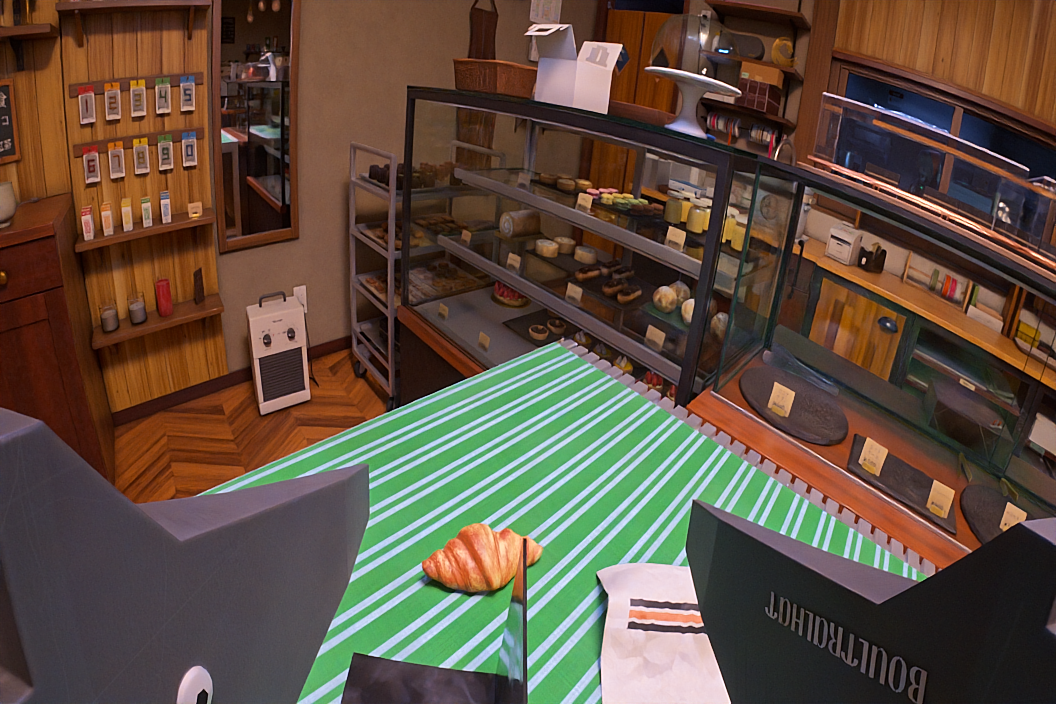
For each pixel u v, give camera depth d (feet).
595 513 1.927
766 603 0.234
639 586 1.430
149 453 5.054
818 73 7.449
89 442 3.860
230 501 0.192
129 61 4.177
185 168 5.207
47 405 3.400
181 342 5.798
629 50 10.442
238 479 1.669
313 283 7.426
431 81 7.997
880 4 6.392
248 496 0.205
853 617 0.172
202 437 5.594
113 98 4.090
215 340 6.240
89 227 4.098
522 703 0.779
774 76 7.272
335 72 6.591
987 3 5.099
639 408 2.662
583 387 2.757
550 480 2.054
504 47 8.974
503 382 2.661
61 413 3.549
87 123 3.973
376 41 6.940
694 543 0.329
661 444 2.404
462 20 8.038
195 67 4.895
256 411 6.331
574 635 1.444
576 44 10.473
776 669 0.218
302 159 6.636
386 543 1.609
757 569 0.246
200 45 4.851
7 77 3.022
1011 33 4.936
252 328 5.777
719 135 9.197
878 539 1.970
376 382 7.584
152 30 4.285
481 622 1.429
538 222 6.211
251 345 5.909
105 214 4.229
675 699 1.283
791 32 7.689
